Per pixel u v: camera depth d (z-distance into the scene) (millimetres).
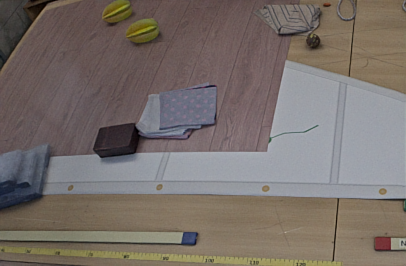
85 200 844
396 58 984
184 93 937
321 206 818
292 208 817
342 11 1069
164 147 891
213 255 781
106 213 828
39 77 1034
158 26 1043
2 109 993
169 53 1025
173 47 1034
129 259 783
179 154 882
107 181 861
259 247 785
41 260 788
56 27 1141
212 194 837
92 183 861
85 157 893
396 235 788
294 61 989
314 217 808
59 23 1149
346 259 771
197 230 804
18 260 790
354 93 937
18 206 847
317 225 801
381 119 902
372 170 848
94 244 799
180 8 1112
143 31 1009
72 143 913
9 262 789
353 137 884
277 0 1100
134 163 878
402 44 1005
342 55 993
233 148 881
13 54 1111
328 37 1023
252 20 1065
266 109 924
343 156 864
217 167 863
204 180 851
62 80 1016
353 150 870
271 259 774
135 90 973
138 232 799
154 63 1012
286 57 996
